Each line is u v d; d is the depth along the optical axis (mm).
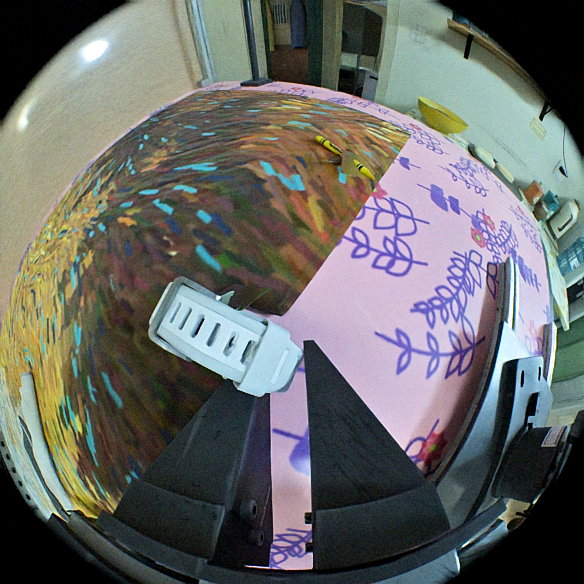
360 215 162
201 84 365
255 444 53
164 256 156
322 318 134
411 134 224
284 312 133
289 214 163
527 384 67
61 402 109
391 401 112
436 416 104
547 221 341
